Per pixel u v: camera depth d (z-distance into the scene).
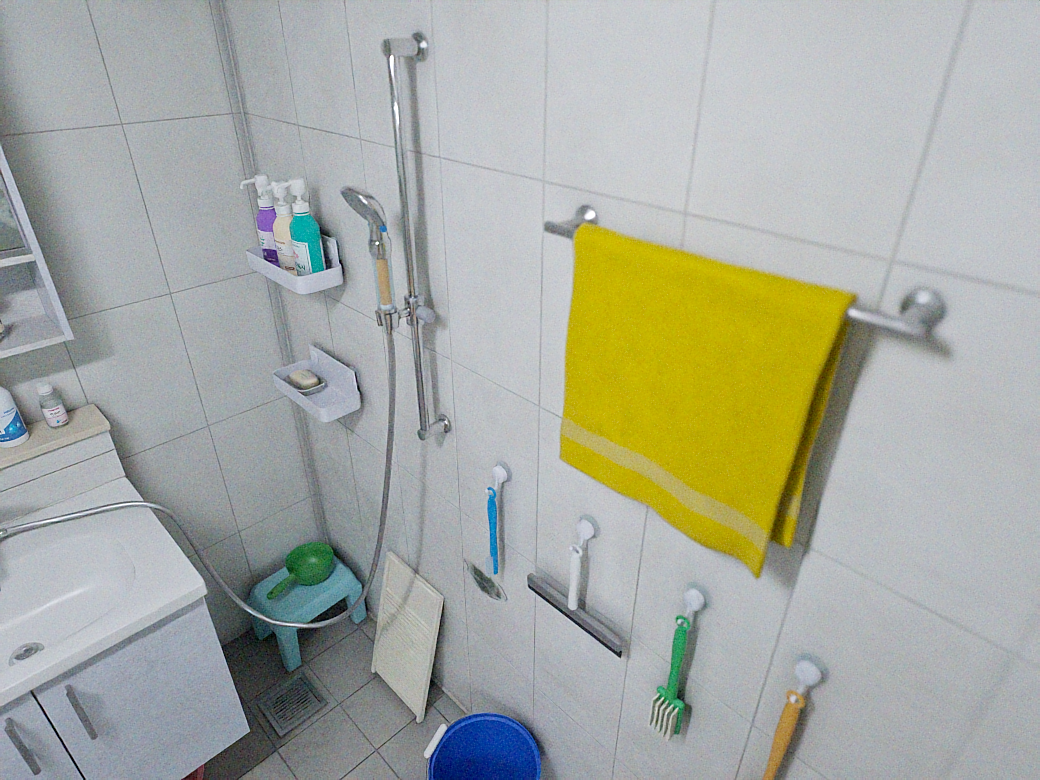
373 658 2.041
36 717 1.184
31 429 1.500
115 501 1.526
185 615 1.331
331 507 2.165
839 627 0.885
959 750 0.822
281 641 1.992
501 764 1.737
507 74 0.956
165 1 1.412
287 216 1.474
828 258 0.721
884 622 0.833
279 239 1.486
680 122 0.789
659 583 1.119
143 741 1.369
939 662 0.799
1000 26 0.551
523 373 1.180
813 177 0.702
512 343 1.172
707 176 0.789
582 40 0.846
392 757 1.832
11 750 1.173
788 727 0.962
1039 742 0.588
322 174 1.437
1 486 1.427
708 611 1.057
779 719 1.029
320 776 1.786
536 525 1.328
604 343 0.899
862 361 0.736
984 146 0.587
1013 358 0.630
